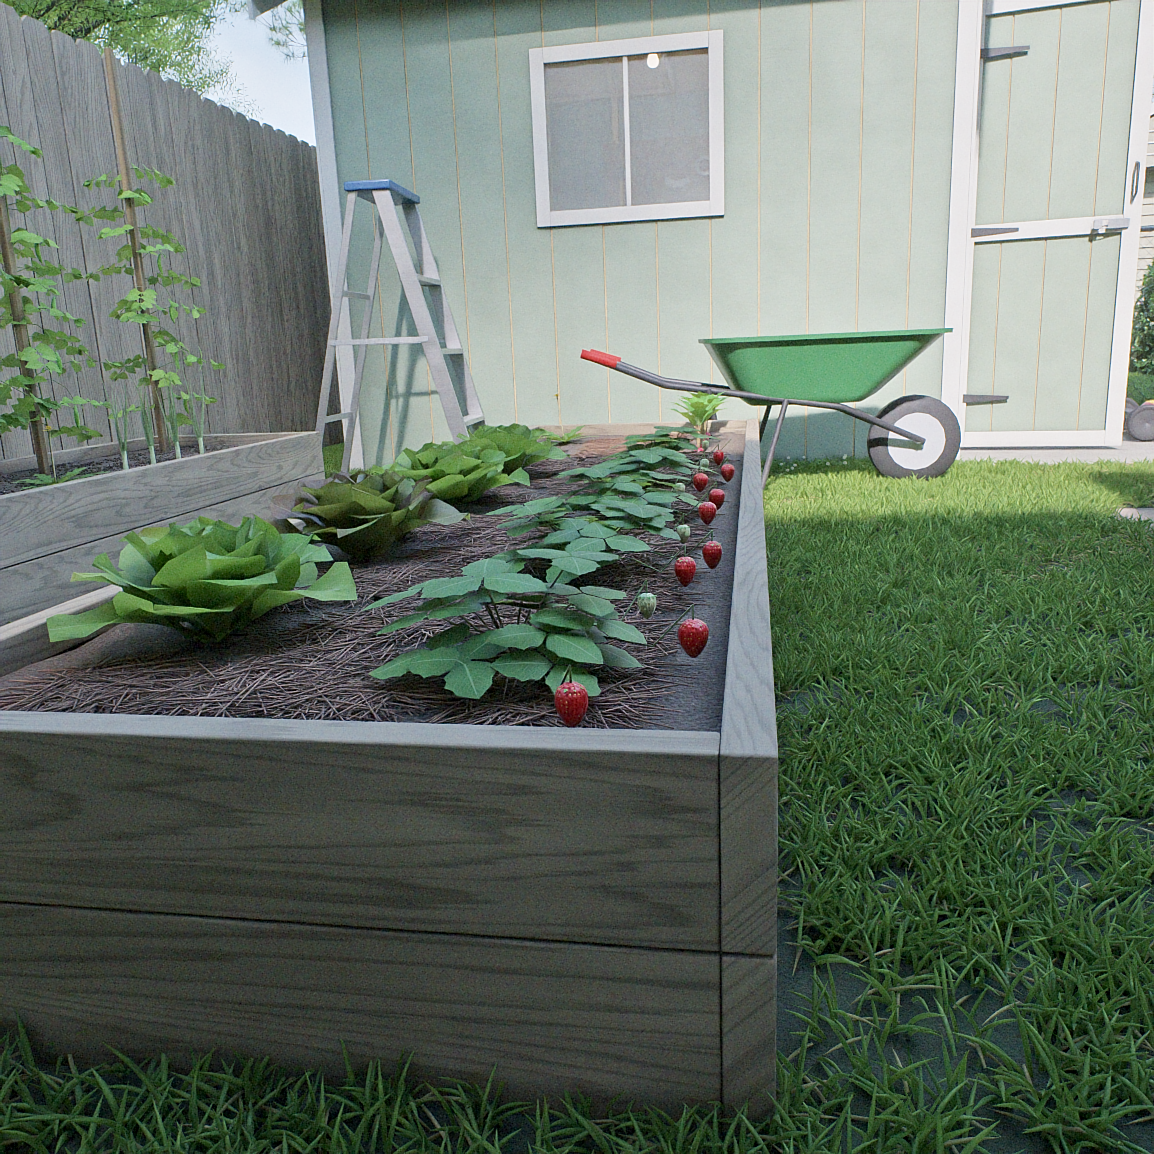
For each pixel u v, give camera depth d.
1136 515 2.893
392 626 0.880
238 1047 0.757
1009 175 4.346
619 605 1.111
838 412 4.255
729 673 0.780
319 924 0.721
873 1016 0.785
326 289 5.875
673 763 0.637
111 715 0.745
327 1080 0.749
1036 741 1.229
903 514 2.909
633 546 1.175
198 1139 0.655
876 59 3.910
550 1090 0.714
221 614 1.022
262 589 1.022
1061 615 1.786
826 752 1.224
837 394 3.419
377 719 0.792
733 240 4.166
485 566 0.855
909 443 3.597
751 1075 0.681
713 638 1.015
